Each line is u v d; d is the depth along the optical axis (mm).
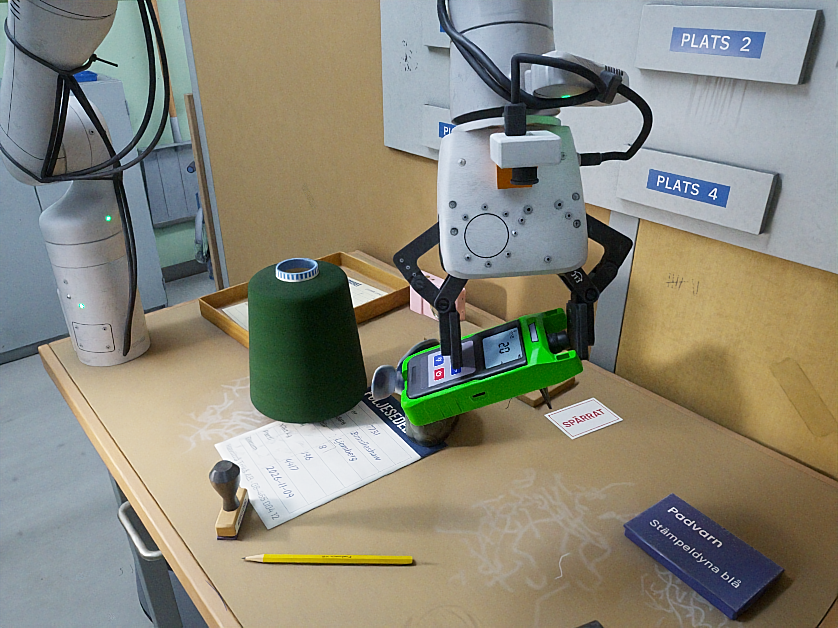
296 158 1294
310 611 516
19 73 634
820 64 552
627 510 614
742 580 525
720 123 631
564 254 431
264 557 556
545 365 434
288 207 1385
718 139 637
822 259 598
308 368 684
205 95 1529
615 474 659
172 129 3022
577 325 443
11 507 1912
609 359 836
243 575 547
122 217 764
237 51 1344
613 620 509
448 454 686
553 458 680
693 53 620
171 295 3193
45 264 2551
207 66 1473
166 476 656
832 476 662
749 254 657
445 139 431
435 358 480
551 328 475
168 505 620
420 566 555
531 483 647
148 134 3020
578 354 445
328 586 537
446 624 505
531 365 434
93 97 2454
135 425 730
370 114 1065
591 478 653
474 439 709
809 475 657
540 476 656
